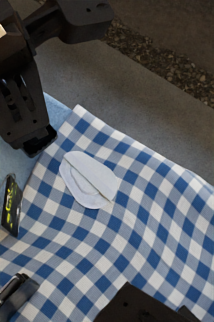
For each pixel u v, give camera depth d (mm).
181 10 1679
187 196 543
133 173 555
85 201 542
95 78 1580
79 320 501
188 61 1613
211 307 507
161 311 277
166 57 1616
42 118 387
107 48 1618
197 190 546
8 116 388
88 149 564
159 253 525
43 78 1577
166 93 1566
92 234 531
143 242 528
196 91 1576
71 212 539
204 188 551
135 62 1602
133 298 280
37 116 387
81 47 1618
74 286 513
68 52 1611
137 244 527
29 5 1670
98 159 560
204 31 1652
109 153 562
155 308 277
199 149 1504
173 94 1565
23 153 562
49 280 514
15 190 500
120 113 1540
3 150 563
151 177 553
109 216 538
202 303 508
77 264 520
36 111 388
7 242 526
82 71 1588
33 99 391
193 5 1687
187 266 521
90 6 378
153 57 1615
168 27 1655
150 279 516
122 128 1523
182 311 314
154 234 532
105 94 1562
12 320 500
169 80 1588
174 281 516
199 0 1694
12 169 556
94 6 380
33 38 382
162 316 276
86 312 504
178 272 519
